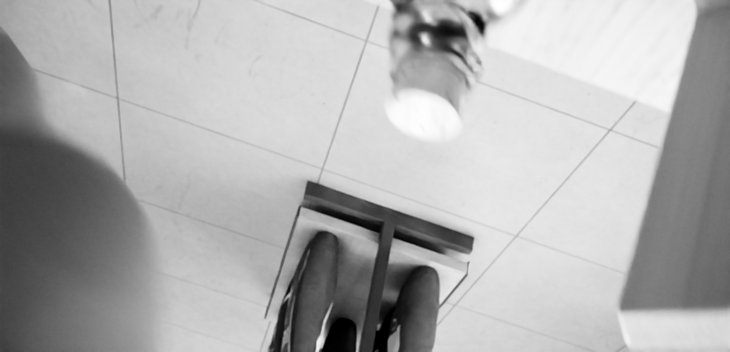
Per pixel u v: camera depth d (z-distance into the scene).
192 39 2.099
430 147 2.259
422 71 0.171
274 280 3.291
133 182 2.852
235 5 1.951
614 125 2.000
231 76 2.195
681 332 0.162
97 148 2.705
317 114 2.251
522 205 2.399
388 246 2.547
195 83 2.261
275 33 2.004
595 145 2.083
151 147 2.617
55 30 2.204
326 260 2.557
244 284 3.399
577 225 2.421
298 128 2.331
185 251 3.252
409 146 2.278
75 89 2.430
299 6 1.903
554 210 2.382
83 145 2.710
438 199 2.479
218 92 2.272
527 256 2.648
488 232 2.576
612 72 0.321
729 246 0.167
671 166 0.194
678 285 0.165
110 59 2.259
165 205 2.946
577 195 2.290
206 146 2.532
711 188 0.182
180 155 2.617
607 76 0.324
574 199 2.310
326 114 2.241
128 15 2.077
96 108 2.494
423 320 2.565
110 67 2.291
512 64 1.901
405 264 2.660
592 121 2.007
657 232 0.179
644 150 2.054
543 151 2.155
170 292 3.679
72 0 2.079
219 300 3.621
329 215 2.724
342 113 2.220
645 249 0.177
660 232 0.179
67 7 2.108
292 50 2.044
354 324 3.185
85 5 2.084
